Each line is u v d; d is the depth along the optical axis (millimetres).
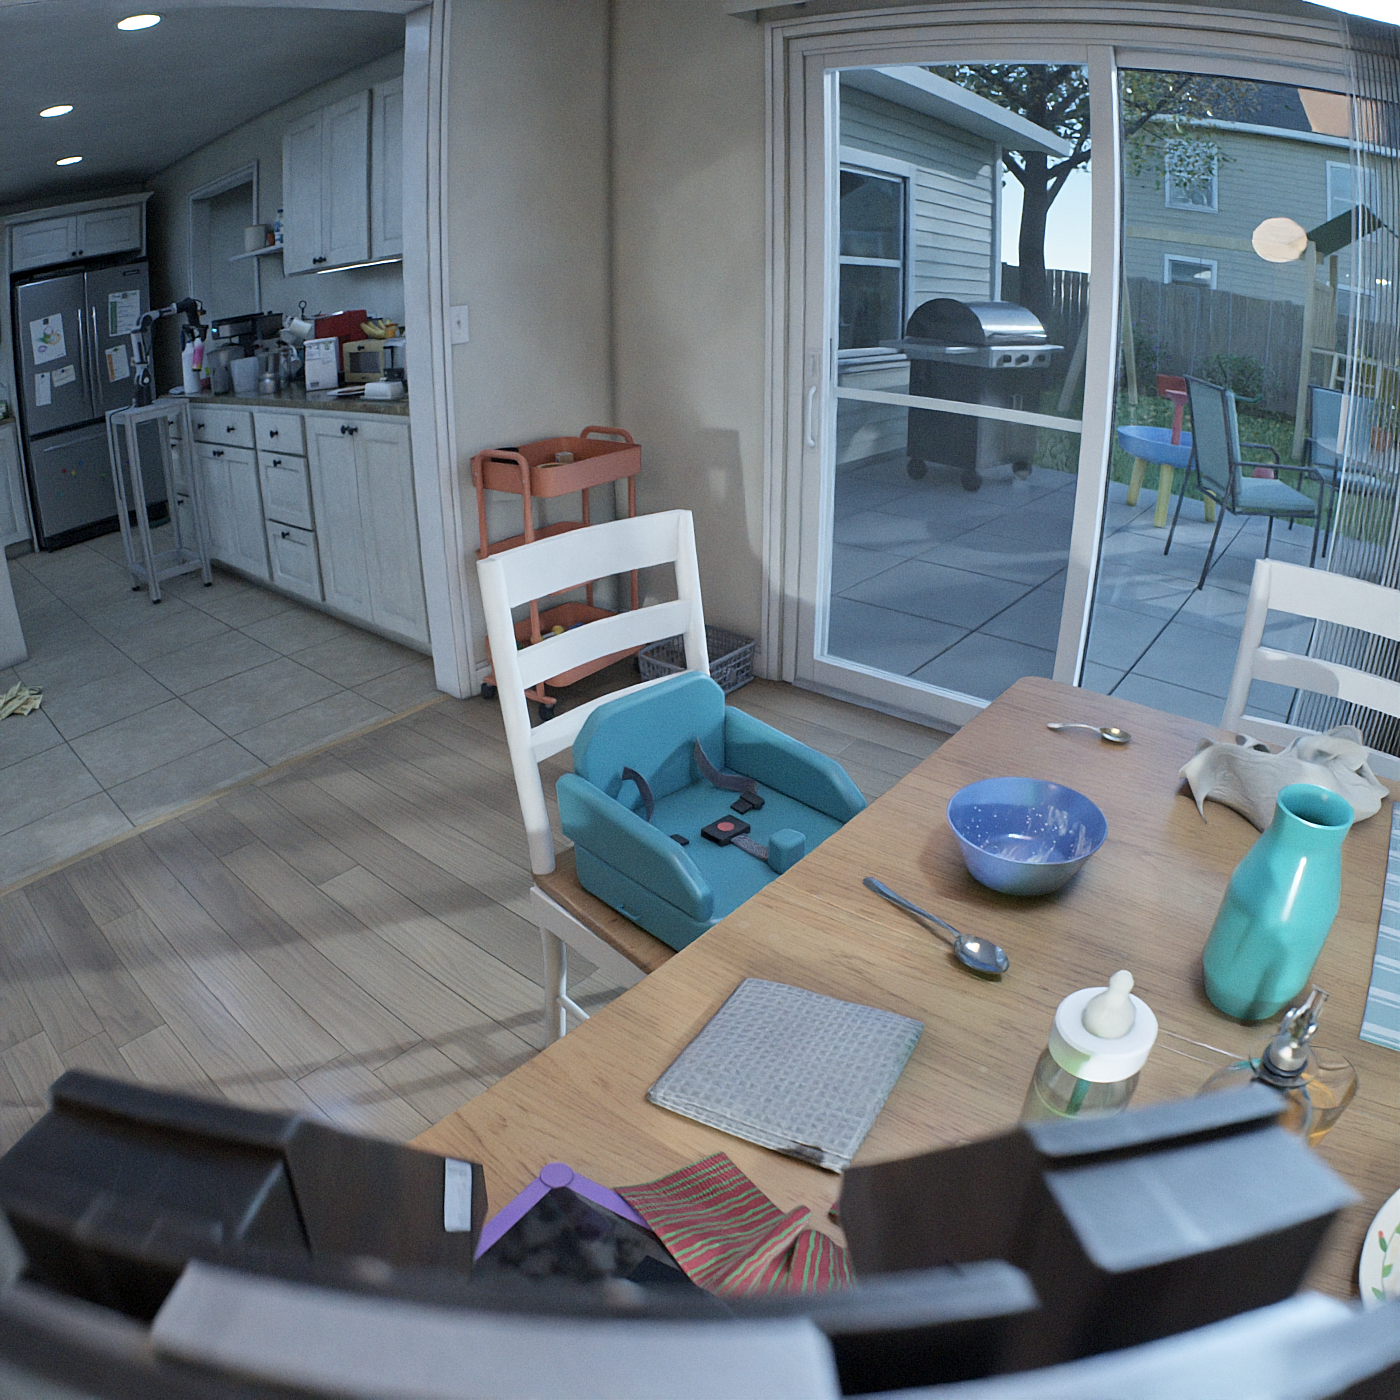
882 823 952
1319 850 588
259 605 3790
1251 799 903
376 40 2959
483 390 2682
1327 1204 54
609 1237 492
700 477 2990
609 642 1410
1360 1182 472
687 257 2720
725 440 2880
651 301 2864
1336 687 1259
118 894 1932
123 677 3101
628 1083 636
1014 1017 687
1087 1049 467
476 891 2048
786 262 2524
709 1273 464
